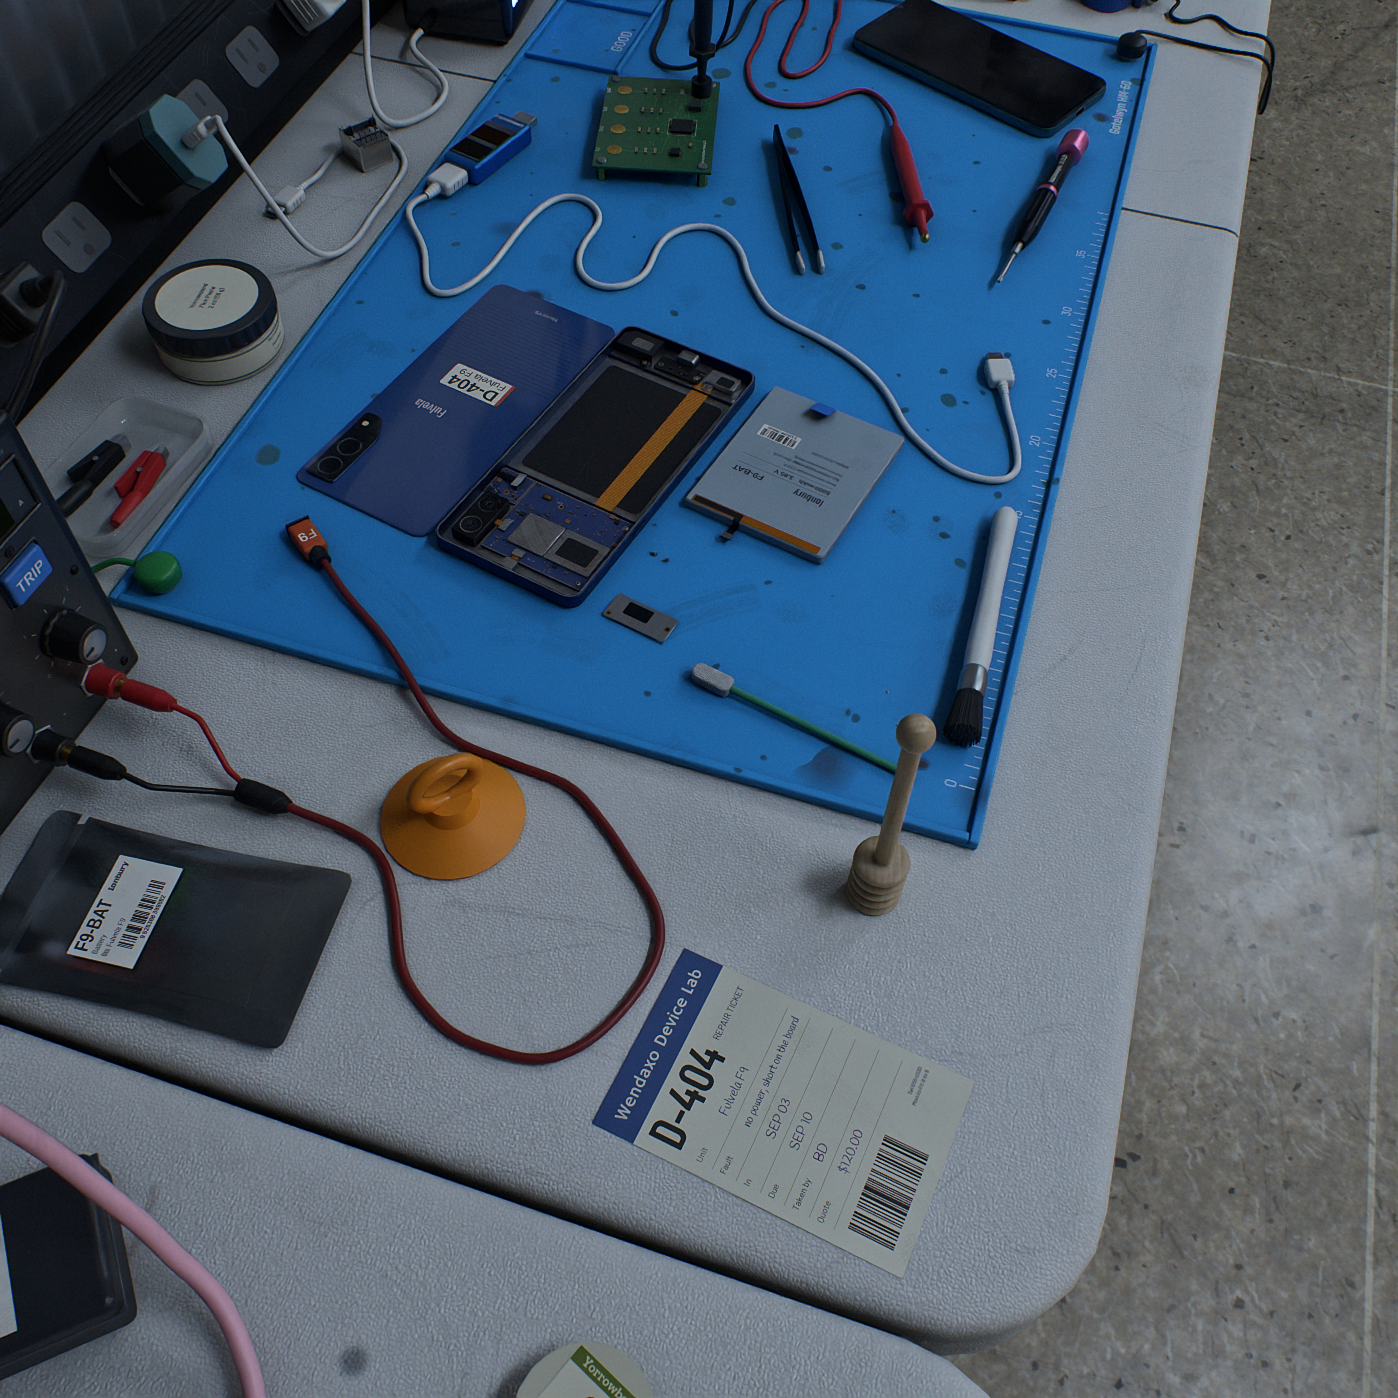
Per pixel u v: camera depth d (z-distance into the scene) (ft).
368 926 1.575
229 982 1.511
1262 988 4.654
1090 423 2.100
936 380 2.137
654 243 2.327
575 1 2.789
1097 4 2.824
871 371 2.130
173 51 2.317
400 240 2.316
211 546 1.901
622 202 2.393
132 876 1.577
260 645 1.806
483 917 1.585
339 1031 1.500
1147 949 4.731
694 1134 1.440
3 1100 1.447
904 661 1.808
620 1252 1.373
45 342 1.886
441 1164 1.437
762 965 1.557
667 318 2.211
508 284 2.253
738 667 1.796
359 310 2.206
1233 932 4.776
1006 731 1.756
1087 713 1.776
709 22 2.417
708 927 1.584
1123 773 1.722
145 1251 1.361
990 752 1.715
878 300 2.250
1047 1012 1.531
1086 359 2.160
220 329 2.041
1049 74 2.621
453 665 1.788
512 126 2.453
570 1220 1.459
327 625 1.823
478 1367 1.306
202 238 2.322
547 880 1.615
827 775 1.700
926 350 2.178
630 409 2.072
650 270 2.274
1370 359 6.597
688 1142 1.435
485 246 2.312
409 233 2.328
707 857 1.638
